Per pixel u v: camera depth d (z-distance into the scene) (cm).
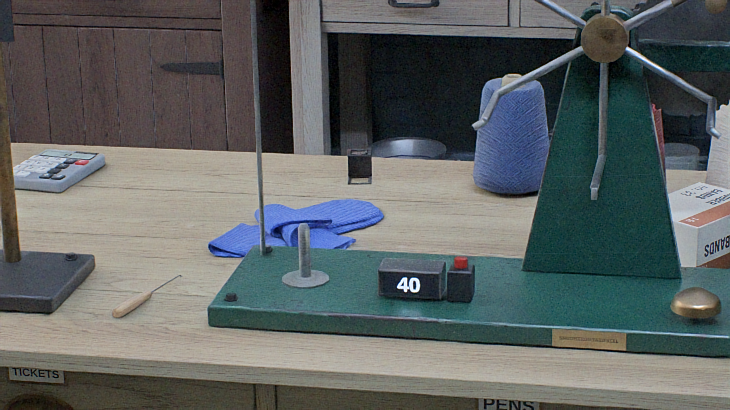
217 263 237.8
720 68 212.3
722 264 230.8
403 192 263.9
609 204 219.9
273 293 219.6
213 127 435.0
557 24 409.6
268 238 243.7
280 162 278.9
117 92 437.3
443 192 263.6
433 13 414.5
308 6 419.3
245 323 216.0
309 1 418.8
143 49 432.0
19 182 268.3
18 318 221.2
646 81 215.4
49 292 223.1
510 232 246.9
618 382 200.0
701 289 208.3
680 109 218.1
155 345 212.4
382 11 416.8
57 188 266.5
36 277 228.1
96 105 439.2
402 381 203.3
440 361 206.4
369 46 479.2
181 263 238.1
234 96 430.2
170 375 208.9
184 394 214.2
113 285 231.1
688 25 214.5
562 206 221.2
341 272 225.9
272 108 447.9
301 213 249.4
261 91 434.9
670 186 264.0
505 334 209.7
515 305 214.4
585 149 218.2
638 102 215.0
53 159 276.6
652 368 203.3
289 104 465.2
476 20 413.0
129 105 437.5
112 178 273.0
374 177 270.9
